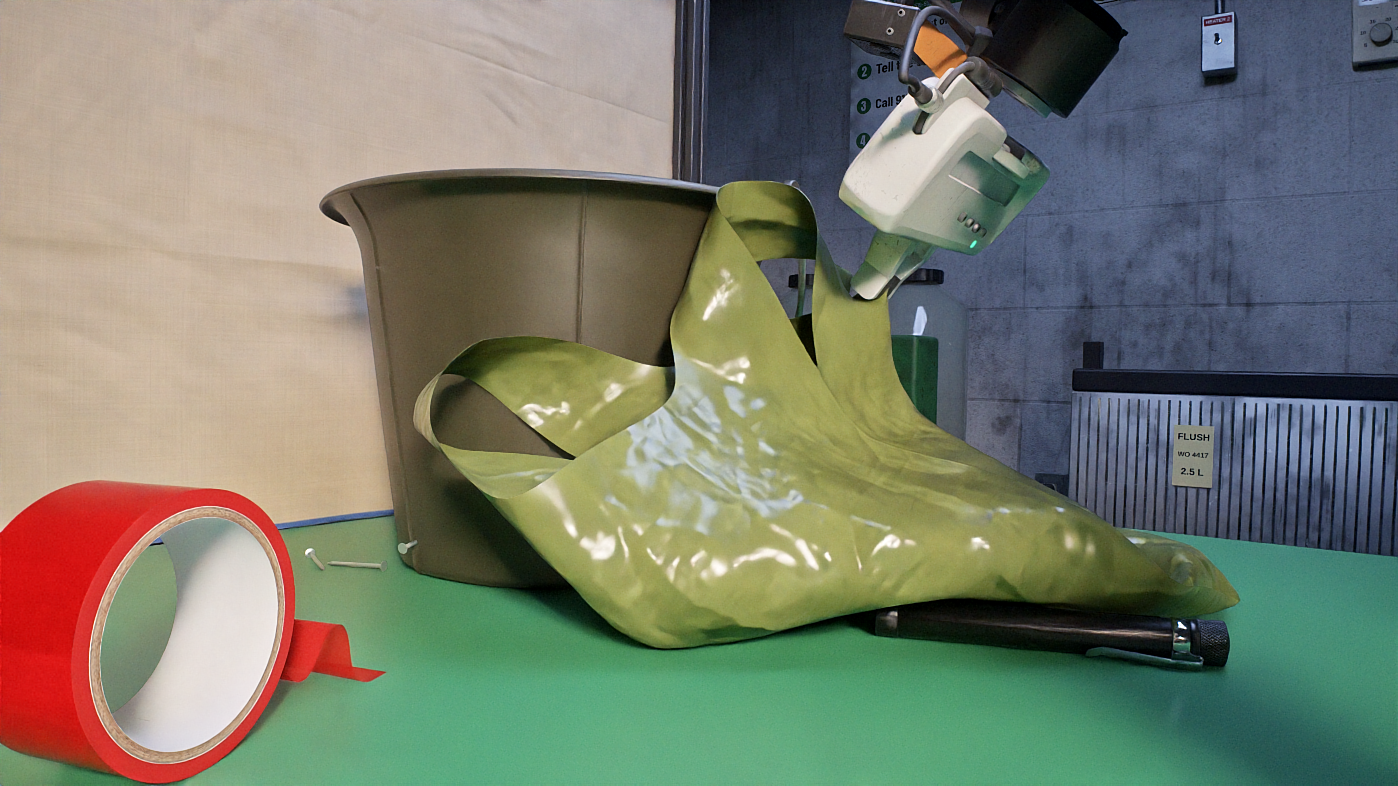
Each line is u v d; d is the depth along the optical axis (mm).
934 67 497
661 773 290
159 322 625
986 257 1967
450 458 437
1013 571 405
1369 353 1542
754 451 443
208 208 647
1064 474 1848
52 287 569
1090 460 1530
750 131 2340
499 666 391
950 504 417
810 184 2233
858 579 397
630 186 487
